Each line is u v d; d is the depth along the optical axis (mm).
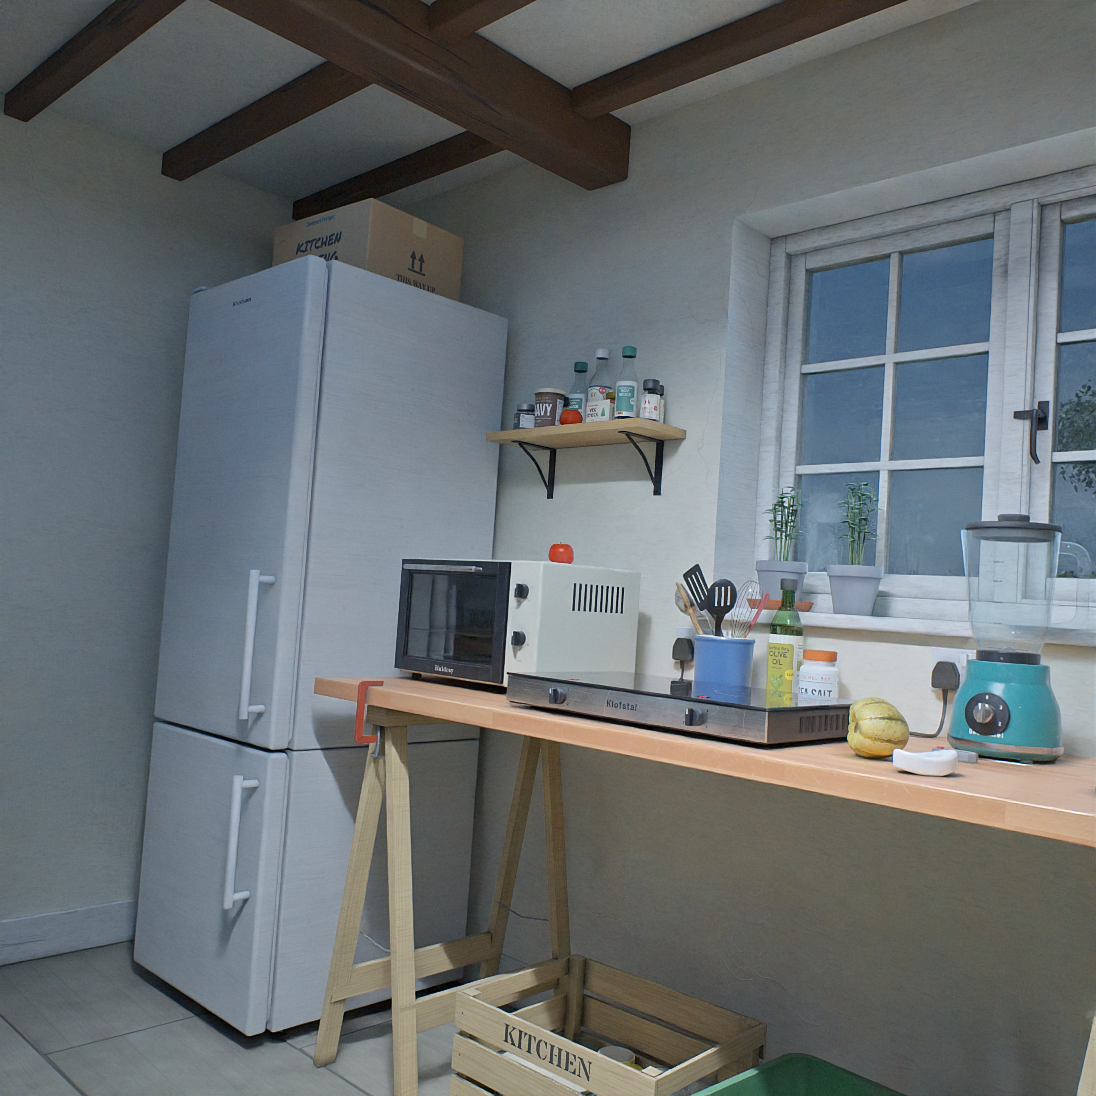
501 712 1901
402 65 2157
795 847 2176
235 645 2491
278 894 2377
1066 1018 1787
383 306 2559
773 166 2359
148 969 2663
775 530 2327
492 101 2314
